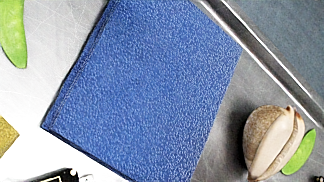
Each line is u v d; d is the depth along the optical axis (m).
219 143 0.486
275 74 0.537
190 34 0.459
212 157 0.480
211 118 0.465
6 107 0.369
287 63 0.524
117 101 0.409
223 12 0.493
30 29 0.385
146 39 0.431
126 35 0.419
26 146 0.375
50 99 0.389
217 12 0.496
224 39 0.482
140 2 0.430
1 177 0.363
